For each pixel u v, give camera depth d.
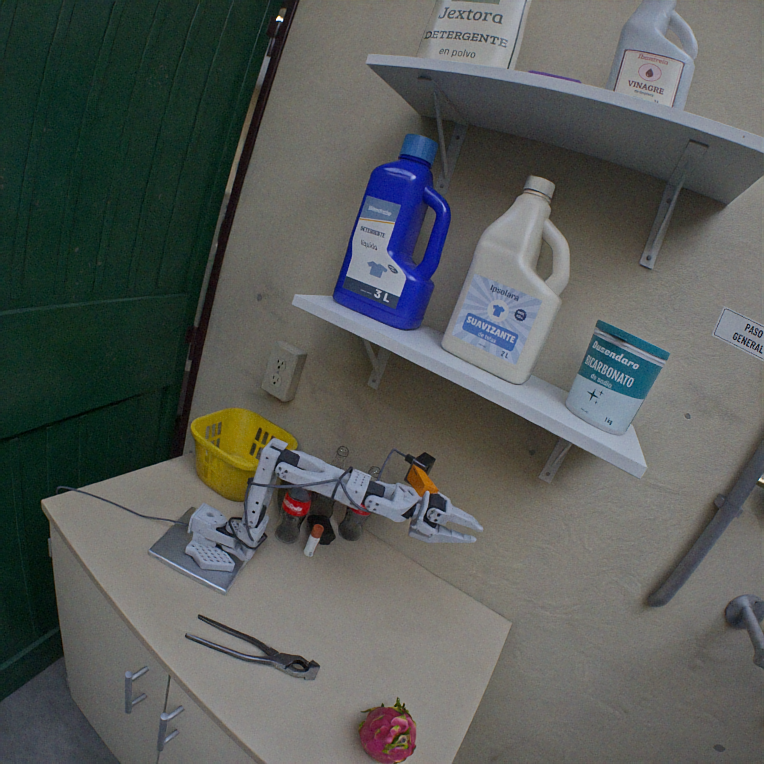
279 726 0.472
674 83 0.389
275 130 0.935
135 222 0.849
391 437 0.874
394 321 0.669
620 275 0.590
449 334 0.627
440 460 0.817
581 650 0.678
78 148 0.647
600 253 0.603
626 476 0.618
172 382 1.178
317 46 0.836
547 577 0.712
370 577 0.791
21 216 0.612
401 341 0.606
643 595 0.607
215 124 0.911
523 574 0.740
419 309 0.680
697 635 0.547
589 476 0.655
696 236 0.509
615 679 0.637
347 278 0.699
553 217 0.637
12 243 0.622
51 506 0.695
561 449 0.676
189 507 0.827
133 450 1.155
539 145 0.627
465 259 0.738
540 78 0.429
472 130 0.687
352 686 0.558
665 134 0.389
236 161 4.215
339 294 0.714
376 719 0.449
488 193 0.693
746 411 0.493
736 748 0.490
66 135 0.617
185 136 0.853
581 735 0.678
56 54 0.522
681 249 0.526
